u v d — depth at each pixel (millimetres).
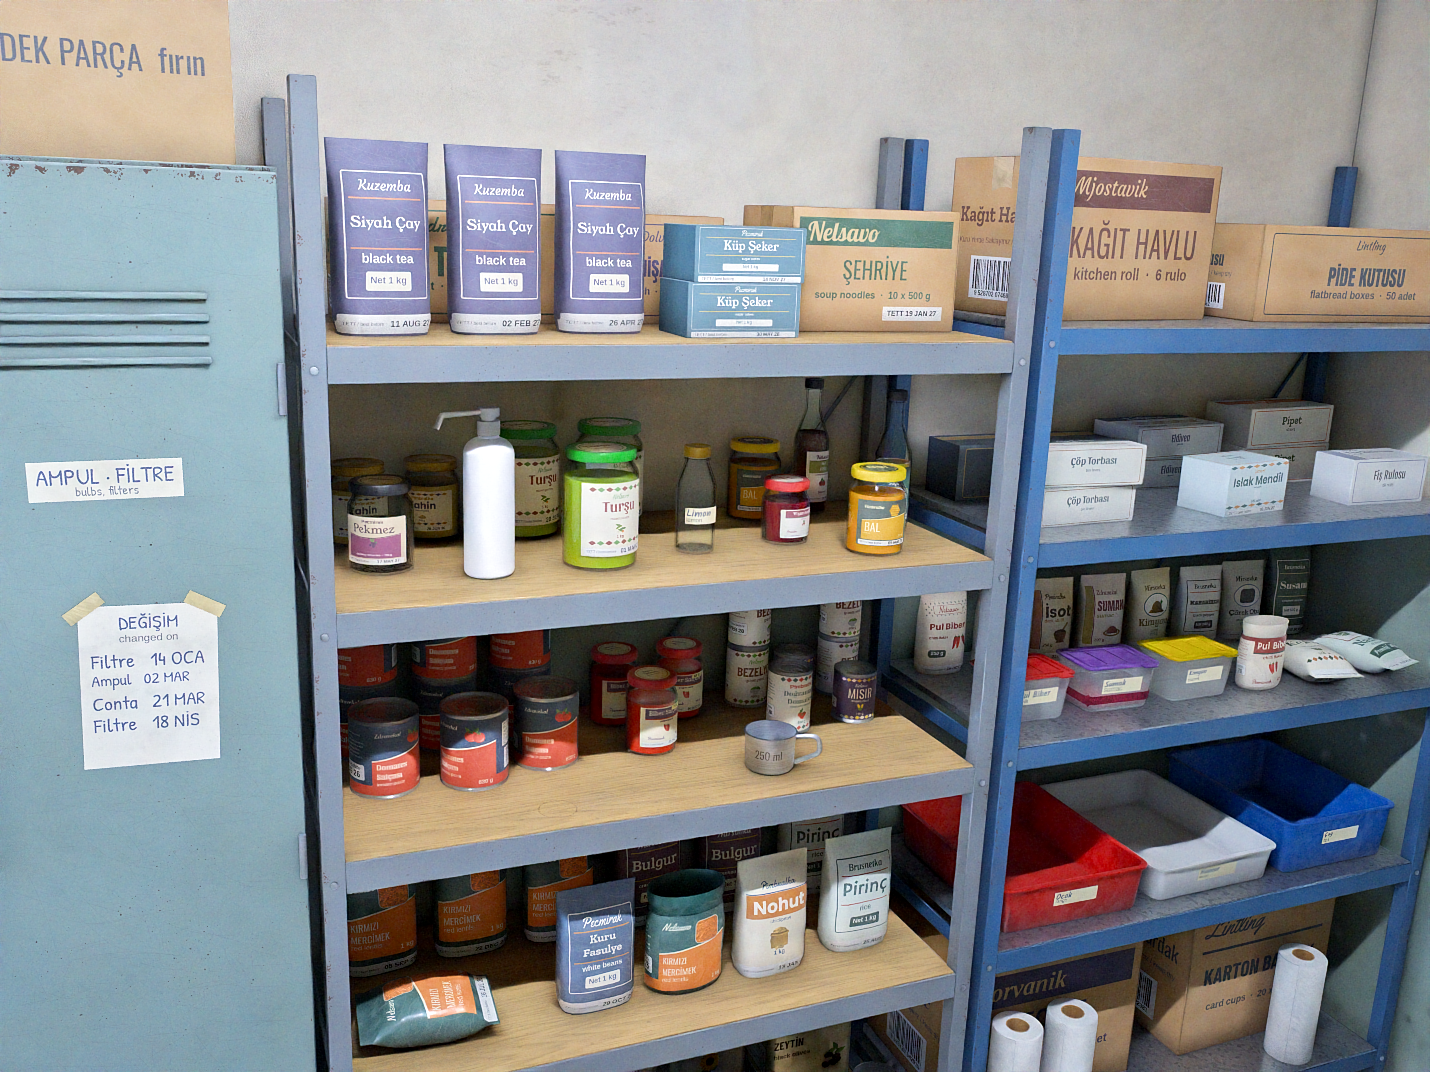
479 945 2127
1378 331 2150
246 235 1450
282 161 1819
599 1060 1903
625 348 1654
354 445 1987
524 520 1958
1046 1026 2349
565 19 1955
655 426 2170
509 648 2036
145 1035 1628
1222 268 2228
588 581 1767
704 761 2023
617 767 1990
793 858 2109
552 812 1835
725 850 2254
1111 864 2374
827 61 2131
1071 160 1841
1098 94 2345
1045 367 1909
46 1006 1571
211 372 1470
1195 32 2393
